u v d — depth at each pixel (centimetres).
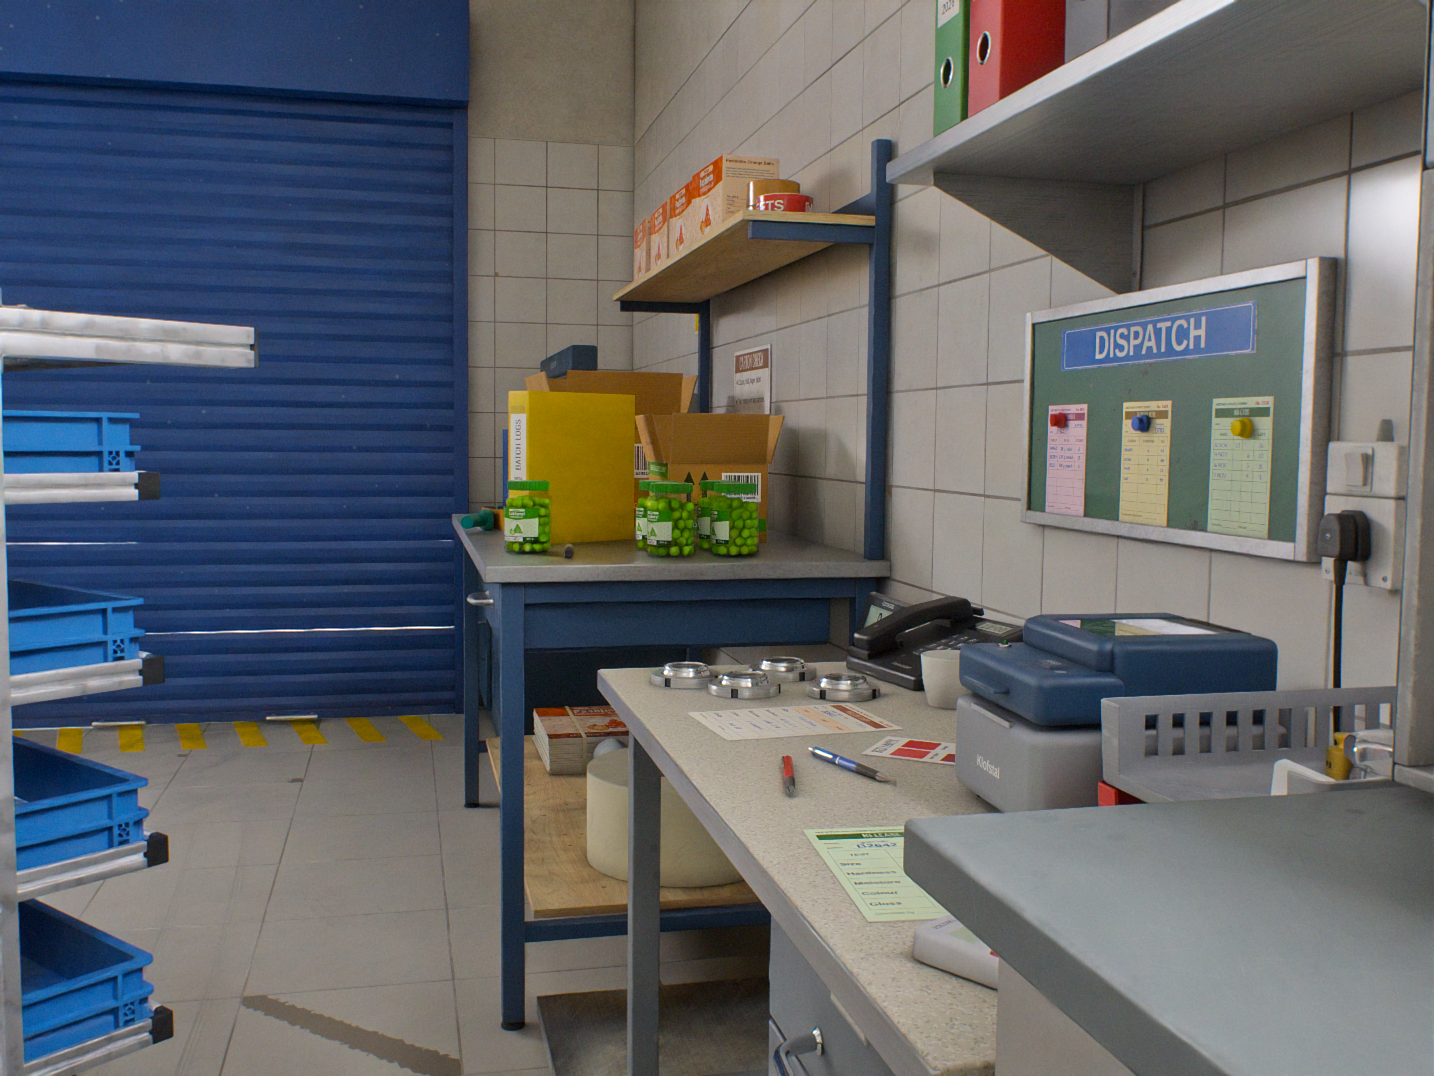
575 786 325.0
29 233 462.6
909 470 235.8
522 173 503.5
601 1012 226.6
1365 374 123.5
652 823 182.2
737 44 353.6
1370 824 60.7
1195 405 147.6
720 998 232.8
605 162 510.5
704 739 141.9
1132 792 96.3
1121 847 57.0
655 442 283.2
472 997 250.4
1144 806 63.5
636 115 507.7
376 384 492.8
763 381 328.6
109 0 447.2
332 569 492.2
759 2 331.5
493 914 294.2
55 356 116.2
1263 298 135.7
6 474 117.3
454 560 500.4
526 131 502.9
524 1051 228.6
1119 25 111.3
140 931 281.1
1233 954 45.1
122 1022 129.9
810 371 292.5
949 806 116.8
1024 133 135.1
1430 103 62.4
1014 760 107.8
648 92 482.8
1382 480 115.0
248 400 482.3
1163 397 153.8
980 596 207.1
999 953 51.4
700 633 242.5
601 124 509.3
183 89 464.3
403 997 250.0
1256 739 107.7
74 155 464.7
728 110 363.8
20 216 461.9
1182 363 150.0
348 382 490.3
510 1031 236.2
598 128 509.2
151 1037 131.4
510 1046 230.4
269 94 470.6
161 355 124.2
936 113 147.0
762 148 329.9
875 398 244.0
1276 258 136.0
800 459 300.4
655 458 290.3
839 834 107.8
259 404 483.6
